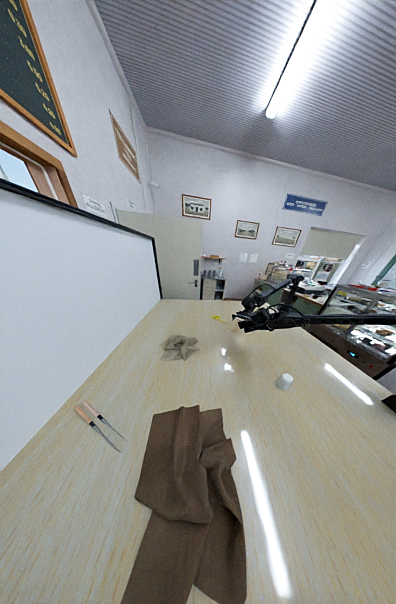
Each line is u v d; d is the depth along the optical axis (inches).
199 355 27.13
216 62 51.33
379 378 50.37
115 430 14.74
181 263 72.28
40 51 28.68
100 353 22.92
